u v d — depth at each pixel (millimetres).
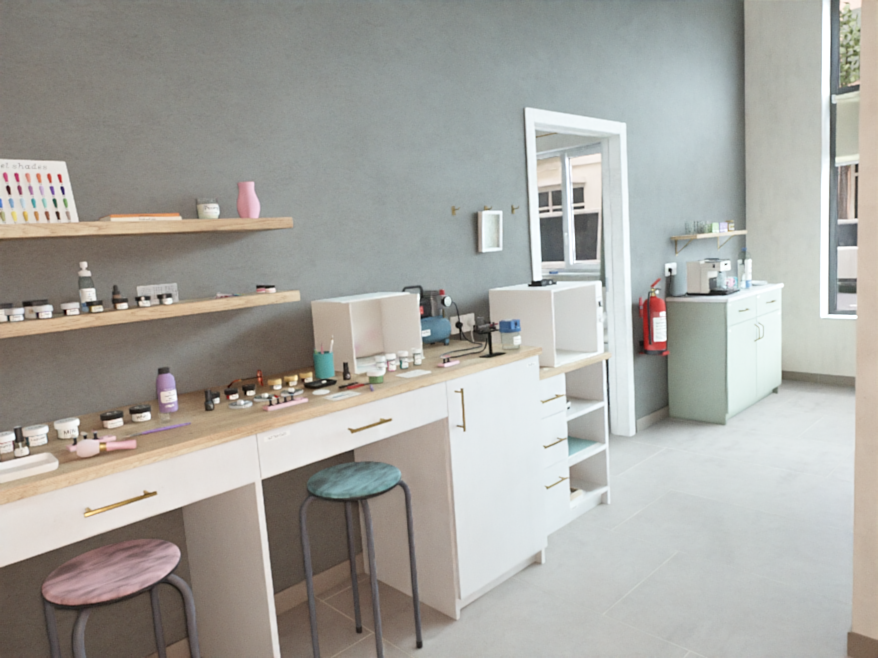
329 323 2414
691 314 4556
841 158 5270
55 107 1908
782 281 5563
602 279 6637
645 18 4316
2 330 1671
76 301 1970
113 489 1502
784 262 5530
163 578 1541
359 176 2703
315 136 2544
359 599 2578
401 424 2127
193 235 2217
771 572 2566
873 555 1963
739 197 5581
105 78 2000
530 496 2644
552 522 2937
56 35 1902
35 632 1931
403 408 2130
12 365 1860
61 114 1920
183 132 2177
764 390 4942
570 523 3127
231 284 2322
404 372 2301
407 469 2477
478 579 2436
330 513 2673
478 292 3259
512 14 3352
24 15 1844
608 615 2353
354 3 2648
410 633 2328
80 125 1957
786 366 5635
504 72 3327
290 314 2499
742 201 5632
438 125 3013
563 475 2983
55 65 1903
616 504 3309
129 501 1488
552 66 3614
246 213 2221
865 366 1909
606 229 4298
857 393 1933
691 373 4616
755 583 2495
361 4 2673
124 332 2072
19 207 1817
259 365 2415
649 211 4469
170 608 2216
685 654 2109
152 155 2109
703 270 4600
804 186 5341
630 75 4211
